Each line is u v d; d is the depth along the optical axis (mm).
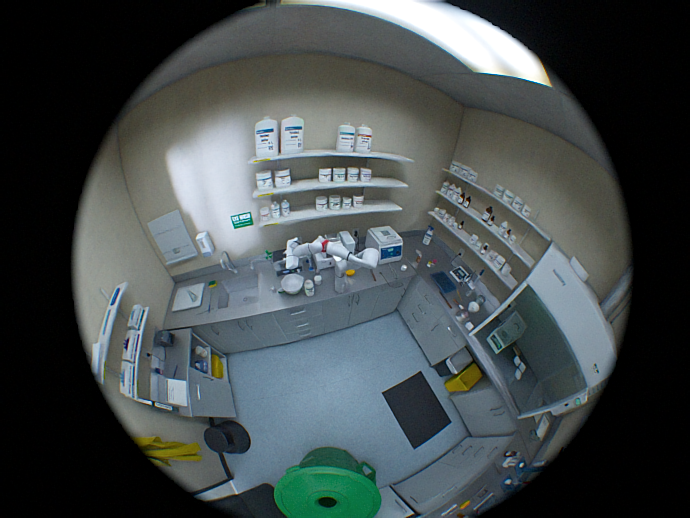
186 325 992
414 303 1974
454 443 1004
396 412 1405
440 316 1575
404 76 788
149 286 804
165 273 1100
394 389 1618
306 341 1992
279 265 1462
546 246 838
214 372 1195
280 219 1230
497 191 1087
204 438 560
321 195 1453
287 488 330
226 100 552
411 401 1500
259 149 814
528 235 1010
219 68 309
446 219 1797
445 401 1466
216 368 1238
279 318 1439
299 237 1669
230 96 544
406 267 1762
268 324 1443
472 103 890
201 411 626
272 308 1307
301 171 1226
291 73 597
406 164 1505
